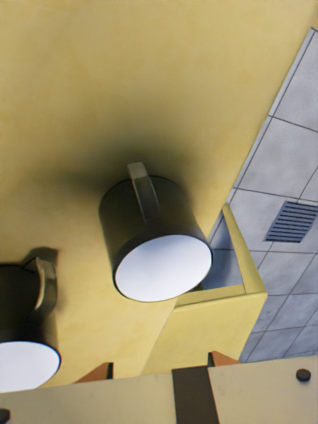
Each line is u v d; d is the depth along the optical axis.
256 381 0.147
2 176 0.317
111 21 0.286
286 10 0.345
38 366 0.340
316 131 1.456
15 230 0.351
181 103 0.352
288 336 2.407
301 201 1.665
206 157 0.401
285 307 2.165
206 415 0.126
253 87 0.377
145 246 0.316
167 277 0.348
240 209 1.518
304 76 1.279
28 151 0.315
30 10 0.260
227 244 1.608
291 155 1.470
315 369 0.159
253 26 0.340
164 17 0.302
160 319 0.529
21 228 0.352
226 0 0.316
